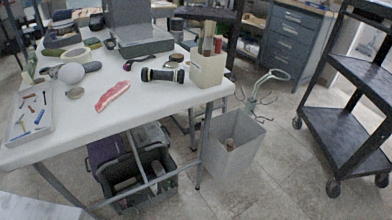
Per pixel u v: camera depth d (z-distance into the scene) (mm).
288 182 1060
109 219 843
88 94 448
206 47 418
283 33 1688
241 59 2427
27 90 429
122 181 1009
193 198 971
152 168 1091
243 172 1111
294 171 1124
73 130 350
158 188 880
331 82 1956
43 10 2575
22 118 360
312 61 1715
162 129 1277
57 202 867
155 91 469
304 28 1475
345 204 928
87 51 576
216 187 1028
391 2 3882
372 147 686
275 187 1034
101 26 878
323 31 1472
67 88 467
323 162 1179
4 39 2379
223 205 946
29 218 206
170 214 895
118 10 715
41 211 218
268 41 1886
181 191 999
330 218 869
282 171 1121
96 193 942
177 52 674
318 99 1811
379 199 930
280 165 1157
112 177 969
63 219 216
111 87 459
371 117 1641
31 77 491
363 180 1053
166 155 925
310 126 1201
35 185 918
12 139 301
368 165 925
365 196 957
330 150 1018
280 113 1578
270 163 1168
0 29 2427
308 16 1393
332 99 1840
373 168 906
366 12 785
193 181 1051
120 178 1013
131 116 394
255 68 2185
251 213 913
